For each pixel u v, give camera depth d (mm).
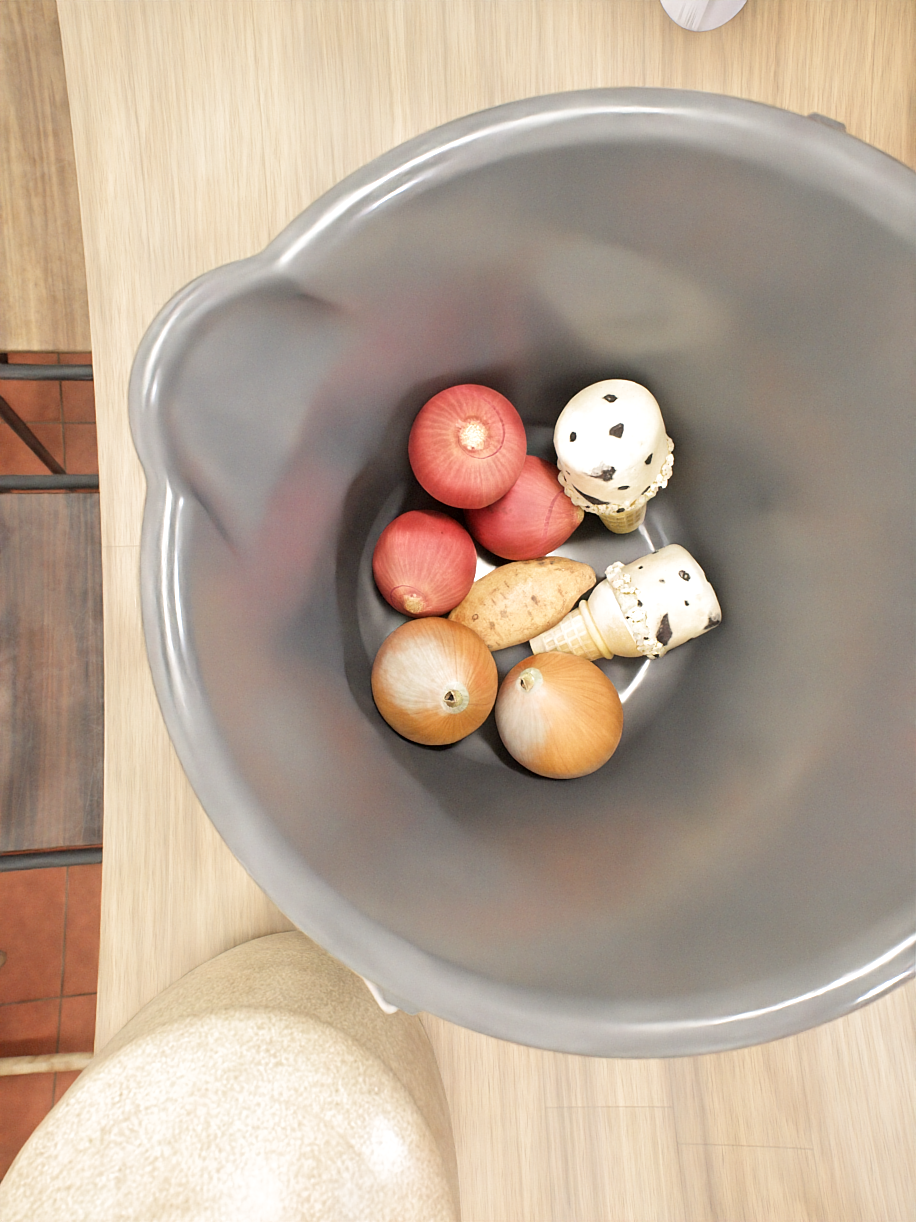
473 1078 474
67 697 773
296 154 503
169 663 243
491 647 449
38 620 777
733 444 387
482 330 355
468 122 252
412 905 267
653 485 394
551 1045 238
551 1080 474
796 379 328
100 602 778
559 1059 474
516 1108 473
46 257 796
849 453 325
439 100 505
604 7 508
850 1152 473
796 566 375
